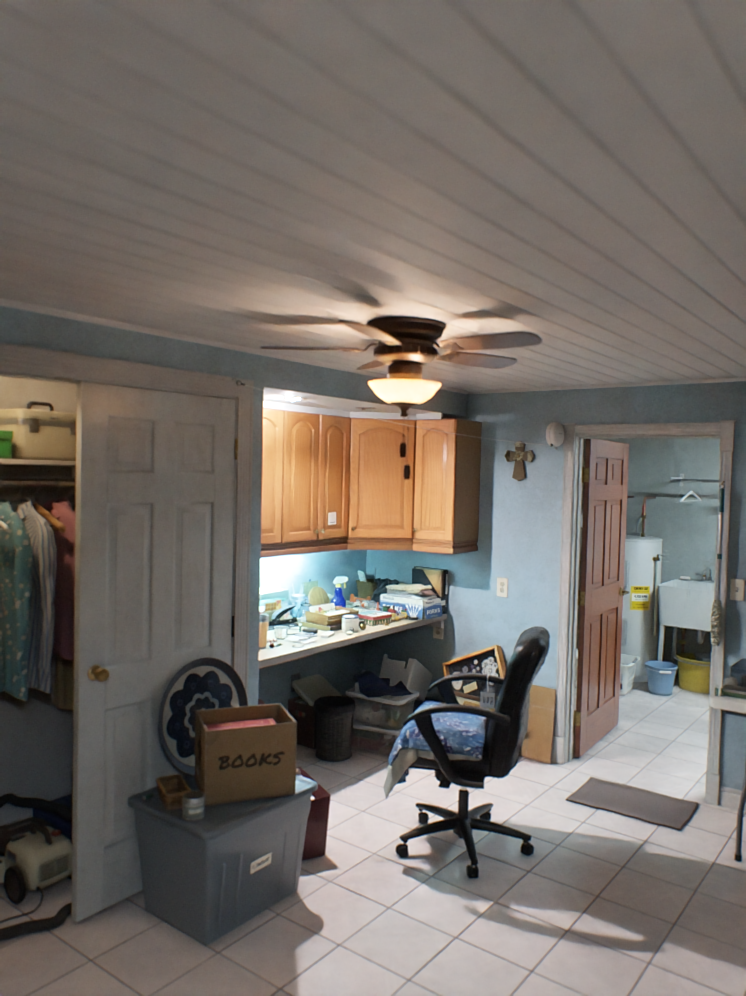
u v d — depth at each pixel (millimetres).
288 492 4409
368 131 1233
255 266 2069
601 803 4100
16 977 2604
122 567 3000
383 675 5033
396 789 4230
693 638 6811
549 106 1135
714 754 4139
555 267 2007
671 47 972
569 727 4699
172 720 3180
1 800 3418
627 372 3954
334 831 3718
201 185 1486
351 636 4352
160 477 3123
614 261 1936
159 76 1076
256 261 2027
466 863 3443
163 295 2446
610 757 4795
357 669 5535
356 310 2601
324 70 1052
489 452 4947
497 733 3316
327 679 5270
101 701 2948
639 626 6599
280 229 1746
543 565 4734
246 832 2888
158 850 2925
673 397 4251
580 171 1373
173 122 1218
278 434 4323
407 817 3888
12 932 2806
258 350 3501
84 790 2906
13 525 2973
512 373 4102
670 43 963
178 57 1025
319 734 4636
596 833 3766
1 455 3054
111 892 3021
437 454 4800
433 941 2863
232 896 2874
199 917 2809
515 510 4842
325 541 4708
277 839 3041
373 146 1289
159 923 2933
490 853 3540
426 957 2767
